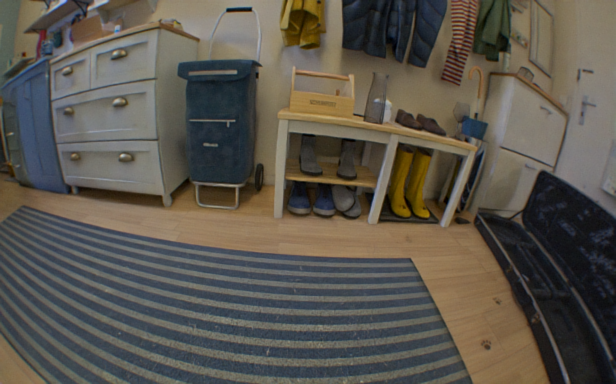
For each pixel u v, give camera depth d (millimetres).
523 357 357
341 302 600
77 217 703
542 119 890
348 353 452
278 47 961
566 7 509
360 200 1233
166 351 372
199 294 551
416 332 505
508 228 1057
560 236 653
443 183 1339
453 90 1066
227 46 937
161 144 791
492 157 1058
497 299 594
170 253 670
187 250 702
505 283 666
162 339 396
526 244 814
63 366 196
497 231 1018
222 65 699
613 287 243
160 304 484
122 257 591
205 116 785
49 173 753
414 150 1233
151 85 657
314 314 554
